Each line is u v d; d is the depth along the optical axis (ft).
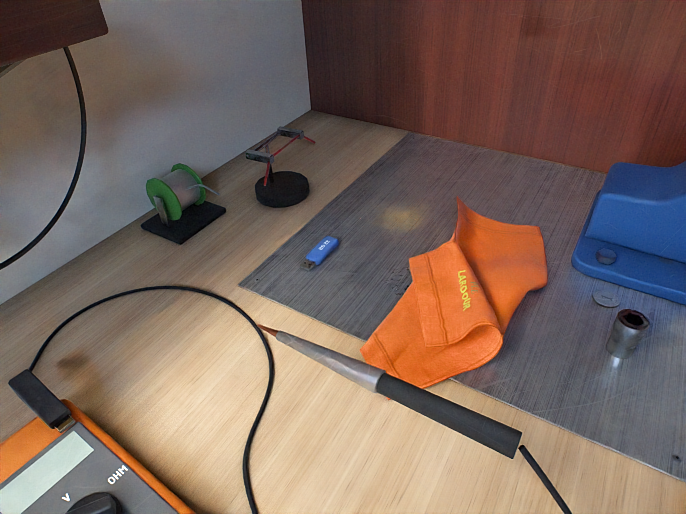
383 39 2.338
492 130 2.305
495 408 1.244
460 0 2.054
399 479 1.112
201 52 2.016
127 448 1.202
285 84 2.544
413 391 1.044
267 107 2.479
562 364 1.333
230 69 2.183
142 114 1.868
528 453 0.954
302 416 1.250
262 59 2.339
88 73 1.640
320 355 1.146
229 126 2.289
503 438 0.950
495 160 2.237
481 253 1.706
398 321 1.416
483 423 0.974
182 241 1.839
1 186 1.517
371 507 1.067
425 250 1.746
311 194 2.089
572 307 1.498
